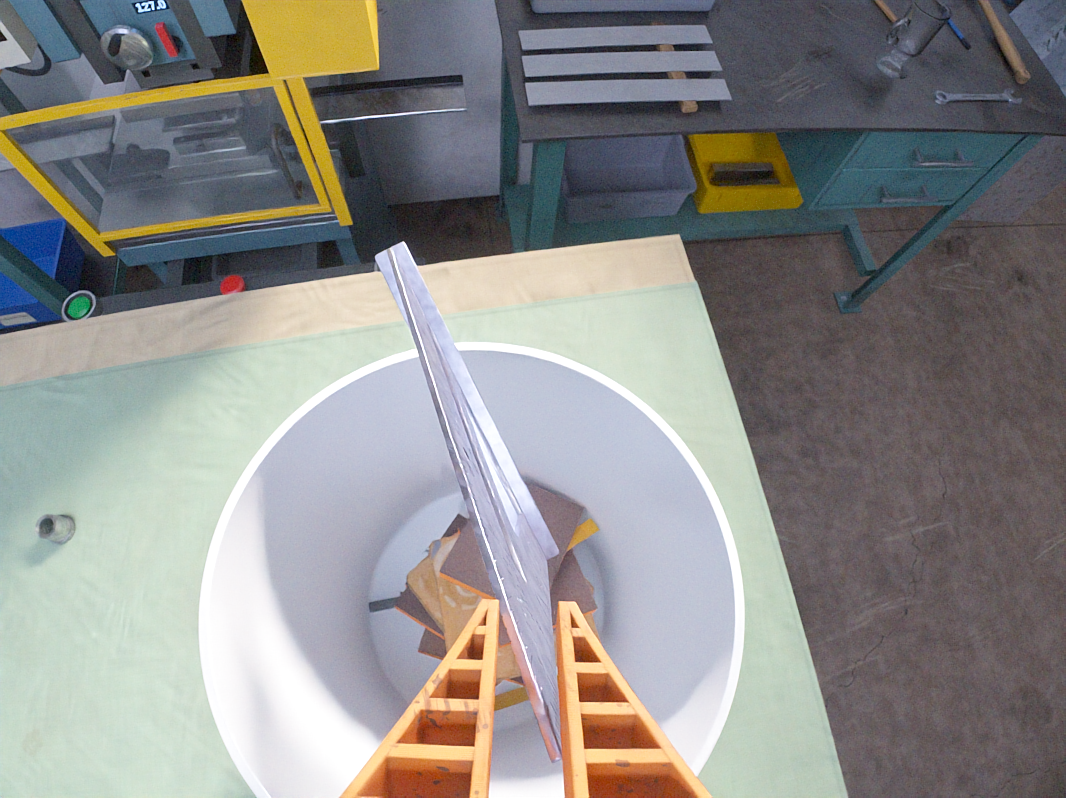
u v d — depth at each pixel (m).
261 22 0.514
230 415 0.697
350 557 0.546
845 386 1.747
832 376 1.756
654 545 0.451
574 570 0.554
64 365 0.704
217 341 0.729
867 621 1.510
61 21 0.609
